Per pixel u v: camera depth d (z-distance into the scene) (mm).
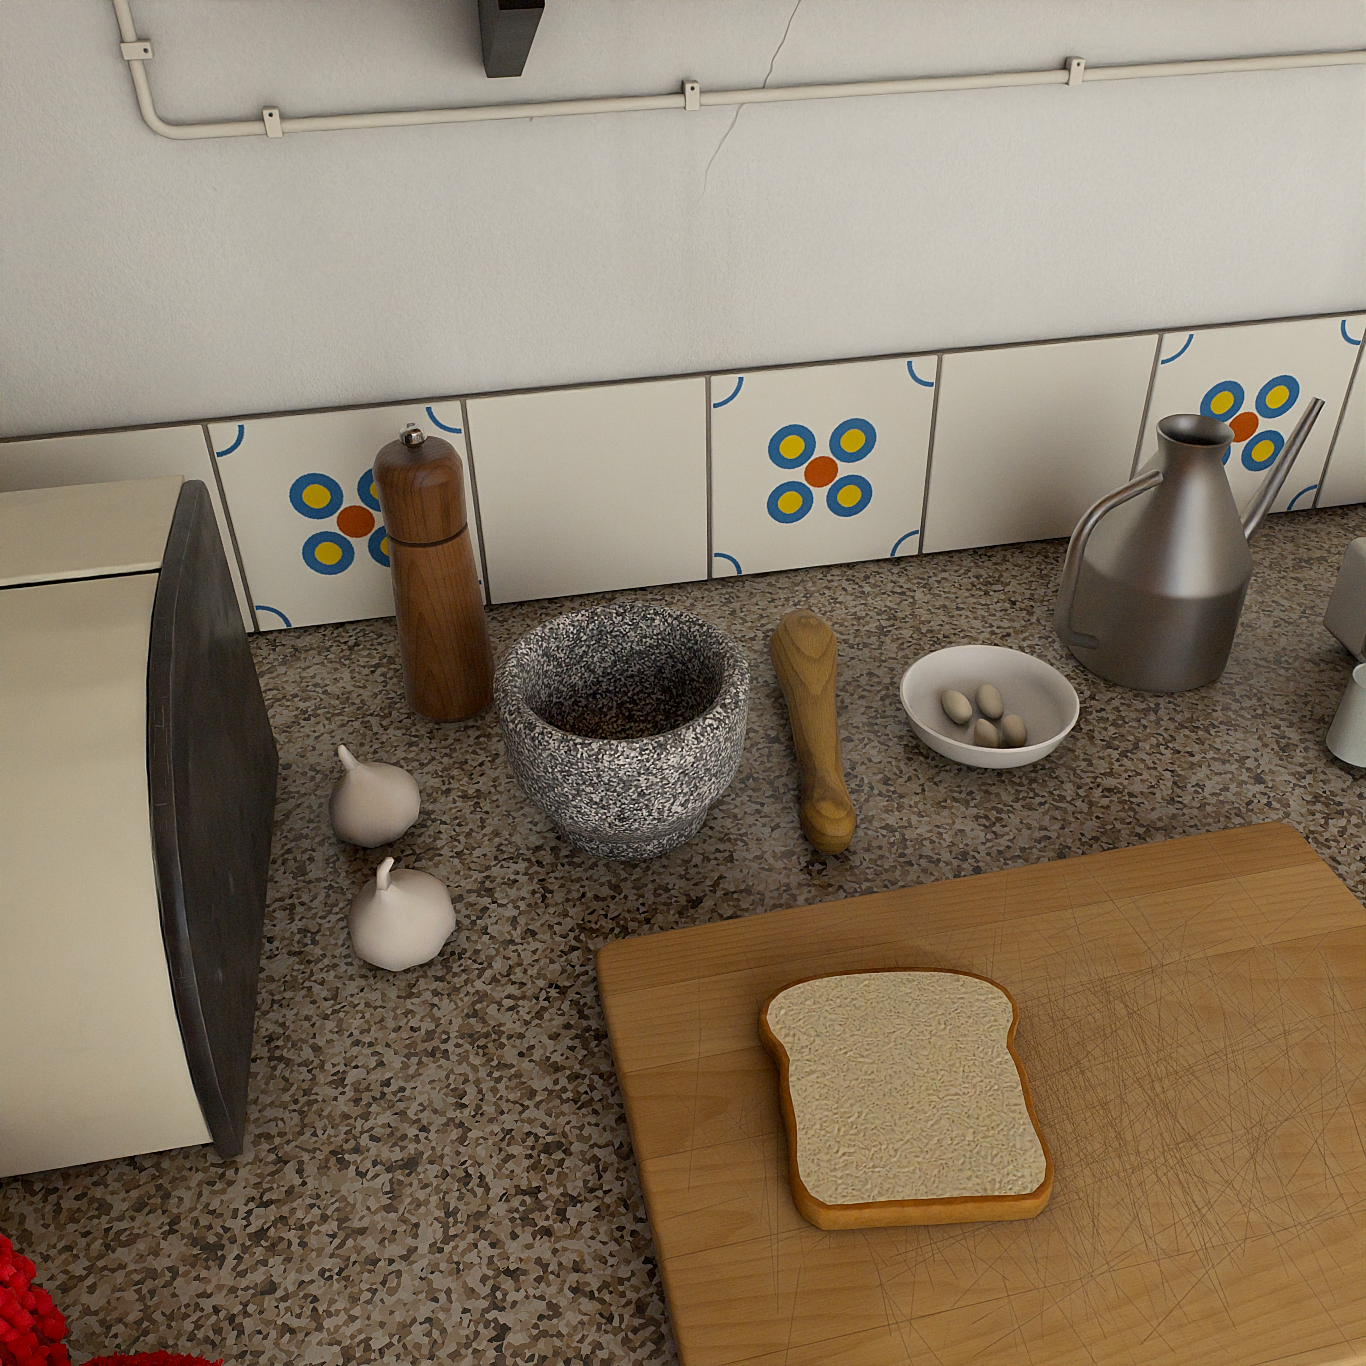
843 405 837
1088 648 789
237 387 765
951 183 775
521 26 540
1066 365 851
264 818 684
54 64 653
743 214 762
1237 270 844
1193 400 885
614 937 641
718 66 712
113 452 766
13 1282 429
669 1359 478
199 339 745
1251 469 928
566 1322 489
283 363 762
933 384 841
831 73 725
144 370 750
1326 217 834
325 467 795
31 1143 525
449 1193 532
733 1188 508
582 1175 538
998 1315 466
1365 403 913
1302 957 596
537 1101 566
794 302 800
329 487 803
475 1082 575
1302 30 761
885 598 877
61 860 505
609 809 632
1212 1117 530
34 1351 417
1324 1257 482
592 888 667
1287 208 825
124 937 507
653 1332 486
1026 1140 508
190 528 600
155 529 600
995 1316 466
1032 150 772
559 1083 574
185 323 739
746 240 771
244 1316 493
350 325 757
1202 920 614
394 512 699
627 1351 480
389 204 722
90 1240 518
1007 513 911
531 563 861
